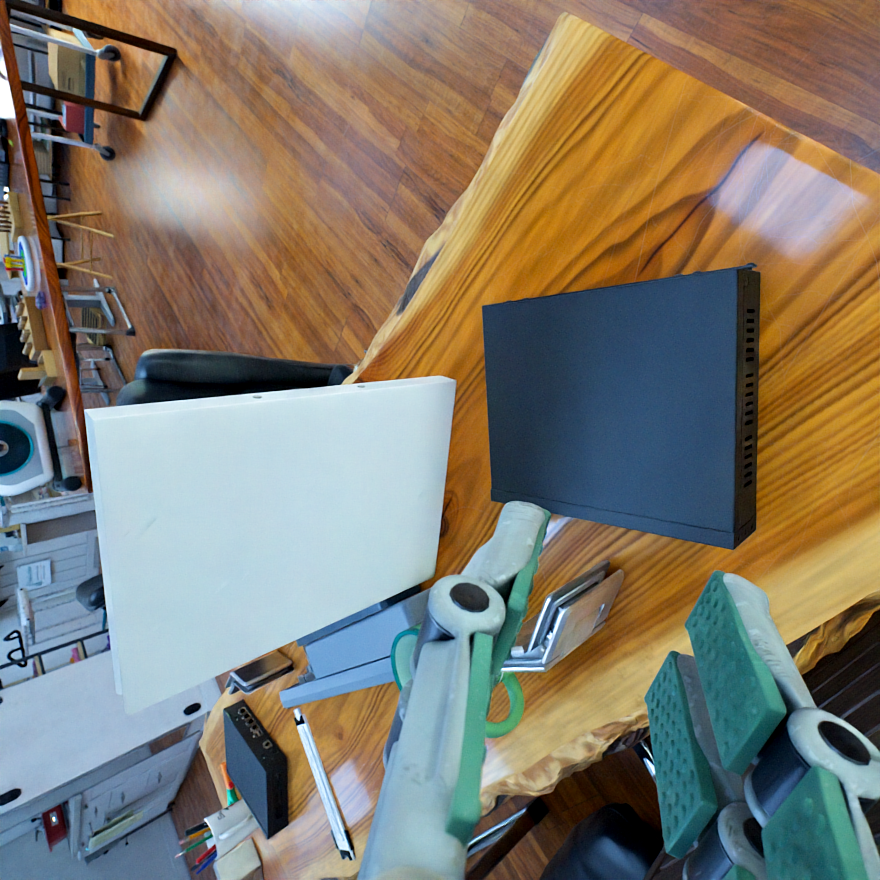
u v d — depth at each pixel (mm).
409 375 597
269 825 1029
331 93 1868
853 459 313
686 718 130
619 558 436
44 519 5425
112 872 5161
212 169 2655
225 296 2758
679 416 339
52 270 2216
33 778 3059
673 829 117
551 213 437
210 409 373
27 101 4759
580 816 1505
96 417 328
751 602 128
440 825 70
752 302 325
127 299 4069
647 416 355
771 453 344
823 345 316
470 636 98
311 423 435
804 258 317
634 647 437
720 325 314
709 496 333
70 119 3531
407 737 82
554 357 402
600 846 904
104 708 3435
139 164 3431
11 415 2223
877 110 847
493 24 1345
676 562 401
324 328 2116
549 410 412
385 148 1705
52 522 6004
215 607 422
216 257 2771
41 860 5021
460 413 546
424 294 560
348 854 869
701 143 348
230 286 2697
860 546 316
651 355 347
